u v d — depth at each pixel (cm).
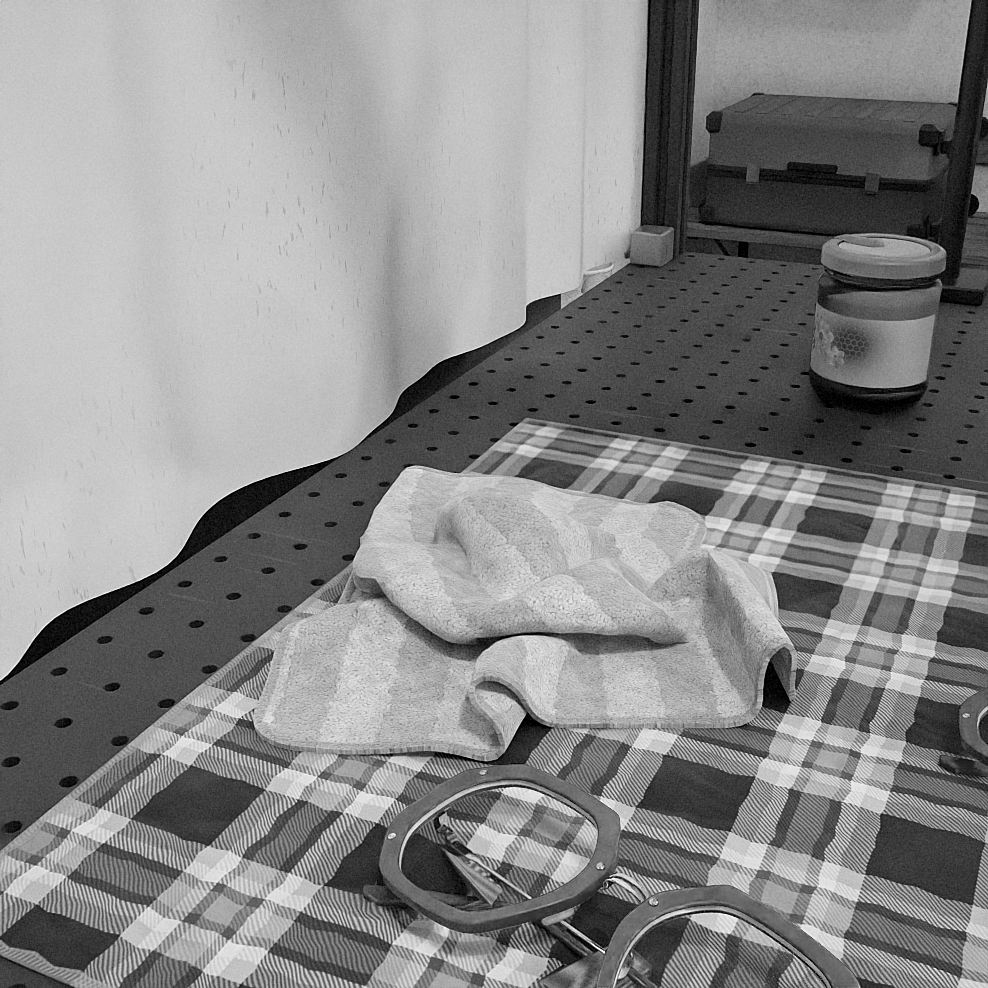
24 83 44.7
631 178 101.3
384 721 44.4
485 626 46.4
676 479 63.5
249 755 43.0
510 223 82.9
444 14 72.3
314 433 65.2
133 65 49.9
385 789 41.3
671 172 100.8
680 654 48.2
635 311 90.3
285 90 58.2
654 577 52.5
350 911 36.3
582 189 93.9
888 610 51.5
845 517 59.4
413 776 41.9
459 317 80.9
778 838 39.0
